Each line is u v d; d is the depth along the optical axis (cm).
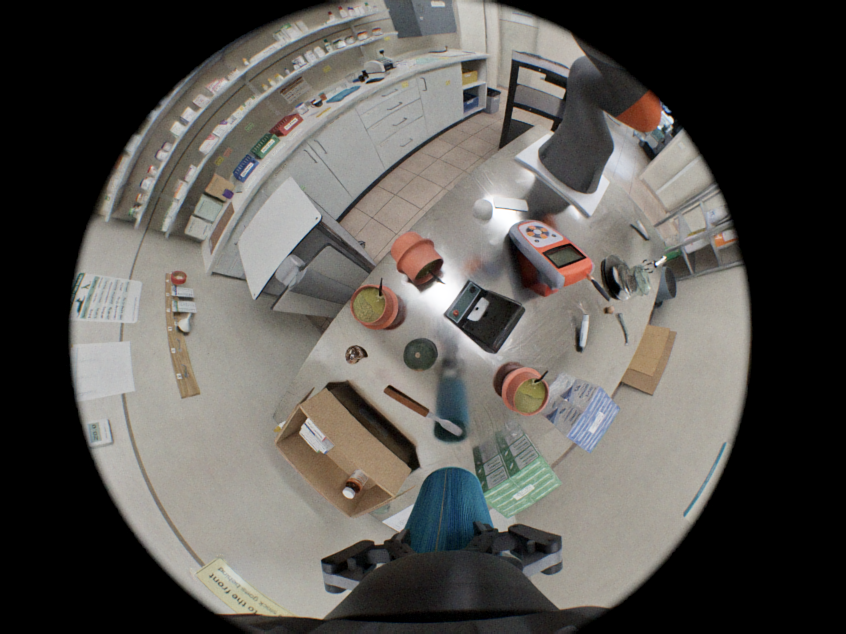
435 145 131.1
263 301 109.6
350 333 47.8
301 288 62.9
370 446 38.8
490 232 40.7
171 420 20.9
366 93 52.1
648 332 79.5
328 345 49.2
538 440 38.1
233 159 55.5
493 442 40.6
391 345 45.6
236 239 77.7
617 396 91.6
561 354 37.4
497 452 40.3
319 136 66.1
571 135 19.0
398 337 45.3
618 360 32.9
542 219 37.6
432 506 17.7
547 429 37.7
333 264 67.2
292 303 68.3
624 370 32.1
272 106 41.5
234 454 33.6
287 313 125.5
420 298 44.2
